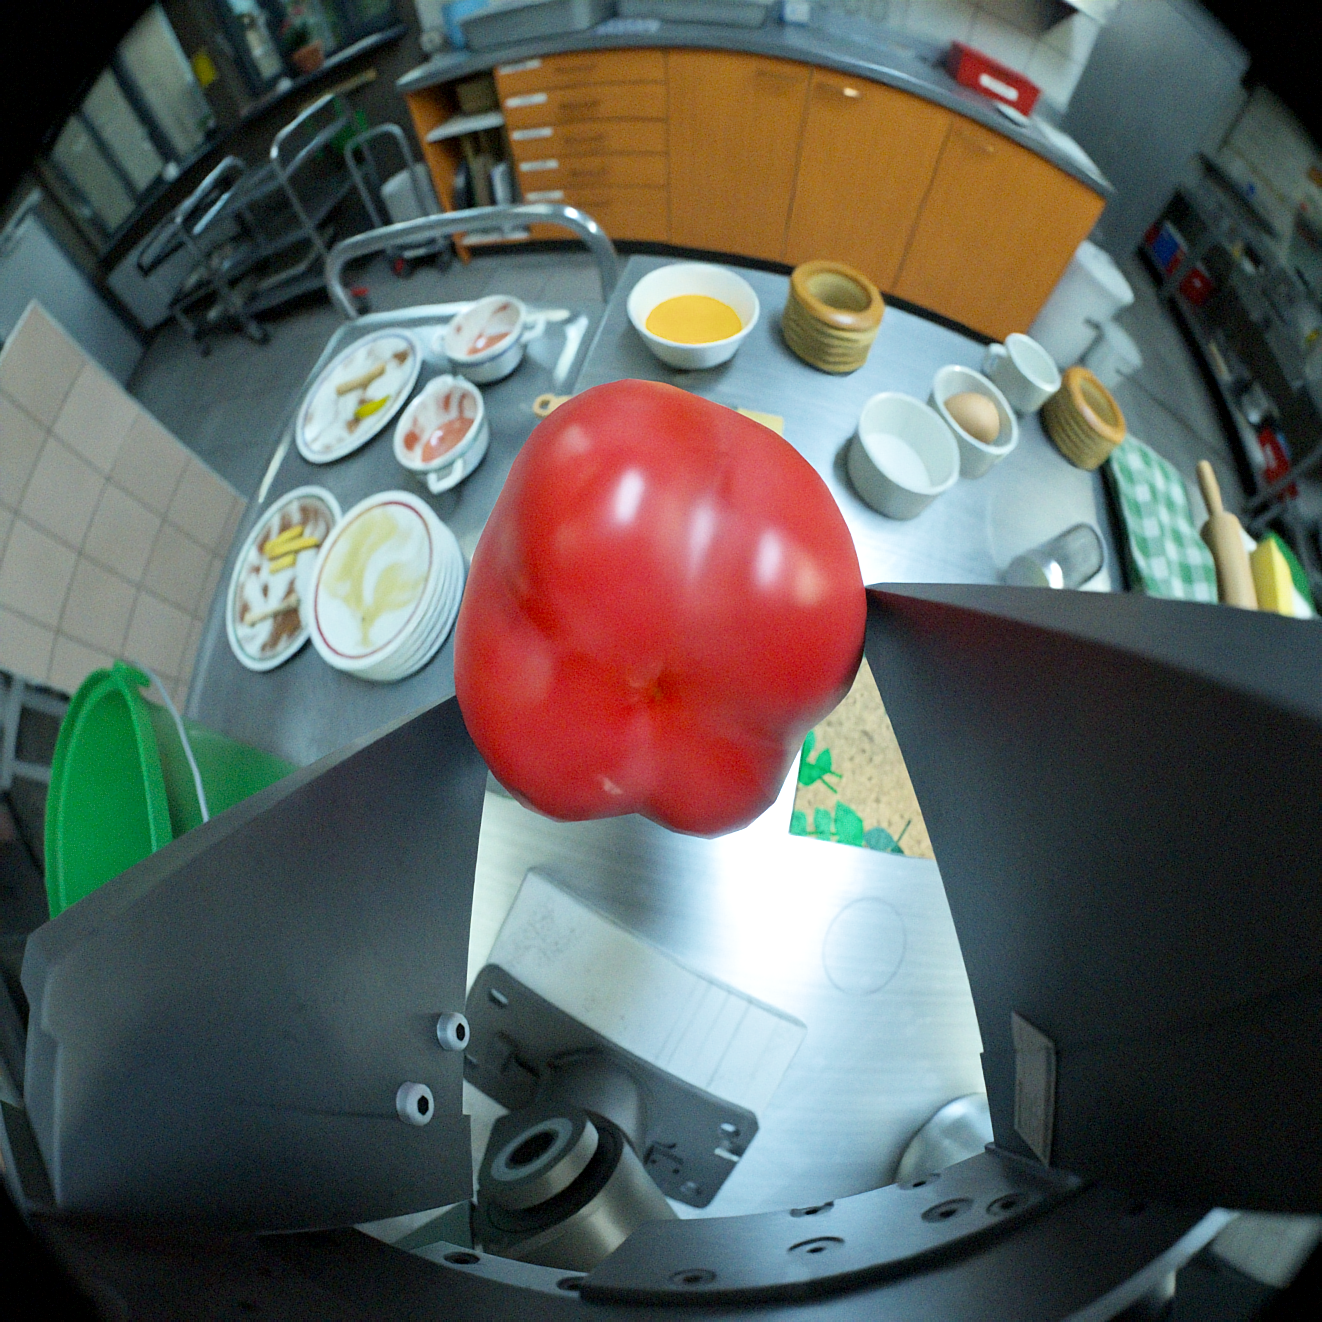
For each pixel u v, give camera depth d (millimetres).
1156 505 322
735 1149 218
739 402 343
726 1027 243
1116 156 734
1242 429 1316
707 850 280
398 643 359
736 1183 234
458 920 74
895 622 70
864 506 325
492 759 72
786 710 68
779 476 66
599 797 72
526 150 1092
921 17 601
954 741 55
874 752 286
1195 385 1636
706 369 350
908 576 314
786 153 1021
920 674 64
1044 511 328
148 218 942
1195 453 1483
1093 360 1448
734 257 1523
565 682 65
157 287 1048
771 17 772
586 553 59
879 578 313
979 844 50
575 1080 202
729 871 277
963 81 667
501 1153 133
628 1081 218
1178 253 1468
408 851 66
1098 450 308
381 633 371
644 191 1250
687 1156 217
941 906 270
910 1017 256
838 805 280
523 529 61
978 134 719
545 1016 236
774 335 360
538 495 60
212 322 1512
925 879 274
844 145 937
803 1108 245
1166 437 1483
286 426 490
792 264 1434
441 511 455
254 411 1501
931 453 315
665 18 712
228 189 937
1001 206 903
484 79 936
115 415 536
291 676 422
